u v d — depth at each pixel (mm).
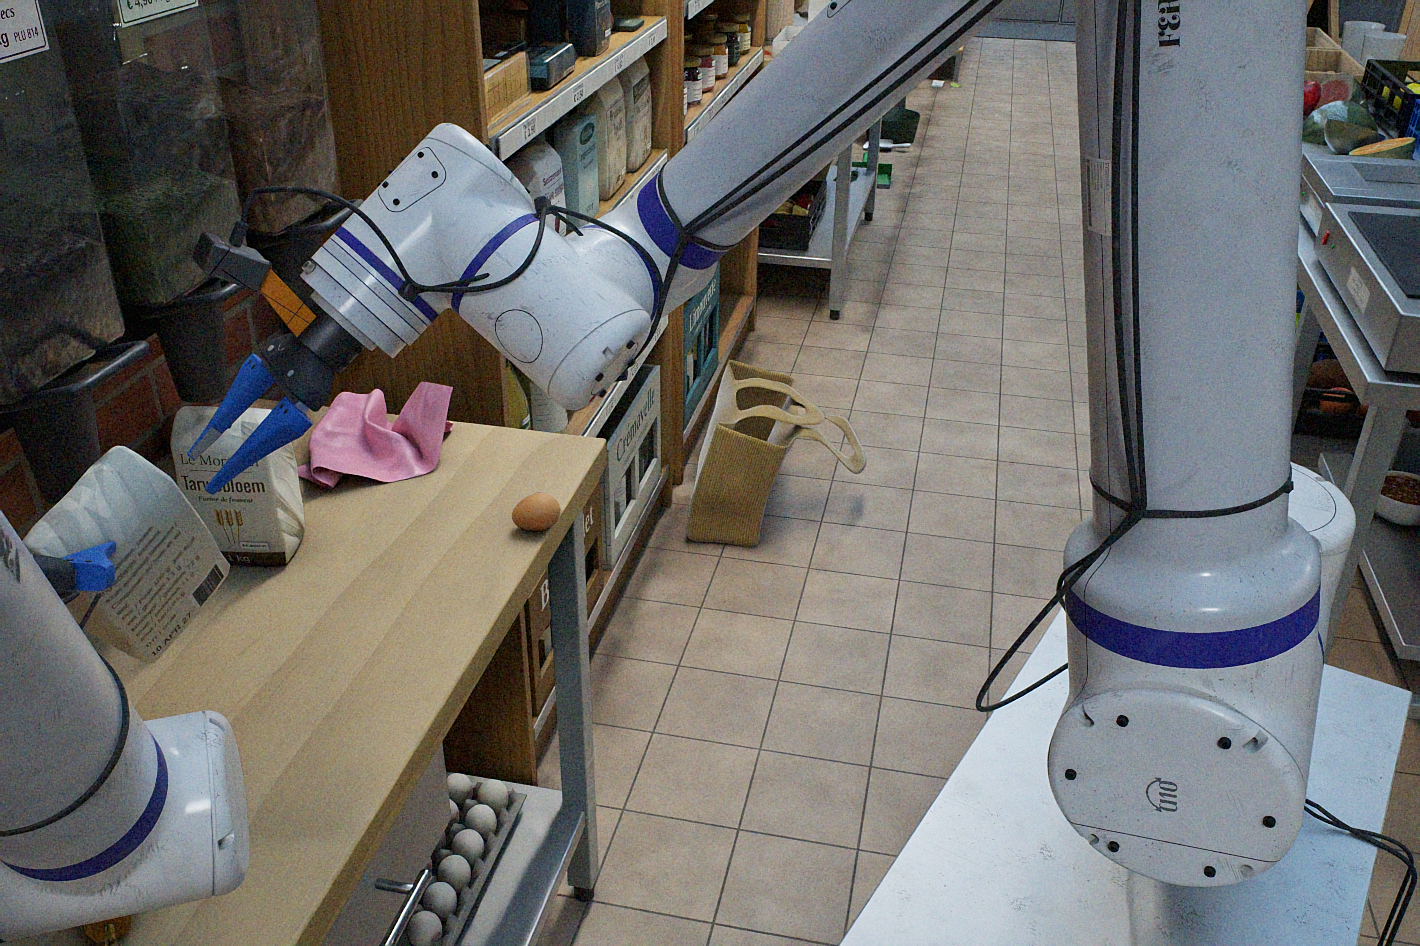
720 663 2479
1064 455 3243
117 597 918
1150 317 701
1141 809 819
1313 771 1113
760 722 2329
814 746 2274
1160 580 763
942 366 3712
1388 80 3033
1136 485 743
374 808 1034
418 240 942
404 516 1430
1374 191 2221
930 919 965
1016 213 4984
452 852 1753
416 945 1602
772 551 2833
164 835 637
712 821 2110
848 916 1940
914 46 814
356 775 1066
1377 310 1837
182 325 1181
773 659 2493
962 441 3303
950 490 3080
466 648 1220
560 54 1917
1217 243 671
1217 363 699
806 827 2101
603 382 983
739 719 2335
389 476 1504
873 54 866
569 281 942
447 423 1612
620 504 2623
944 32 848
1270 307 693
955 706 2375
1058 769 835
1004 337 3906
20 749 469
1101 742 810
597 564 2434
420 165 951
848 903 1962
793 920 1932
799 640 2547
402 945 1607
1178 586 757
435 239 944
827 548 2846
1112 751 809
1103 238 707
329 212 1394
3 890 620
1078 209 5039
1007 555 2830
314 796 1044
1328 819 1049
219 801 650
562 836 1810
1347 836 1046
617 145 2263
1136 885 997
